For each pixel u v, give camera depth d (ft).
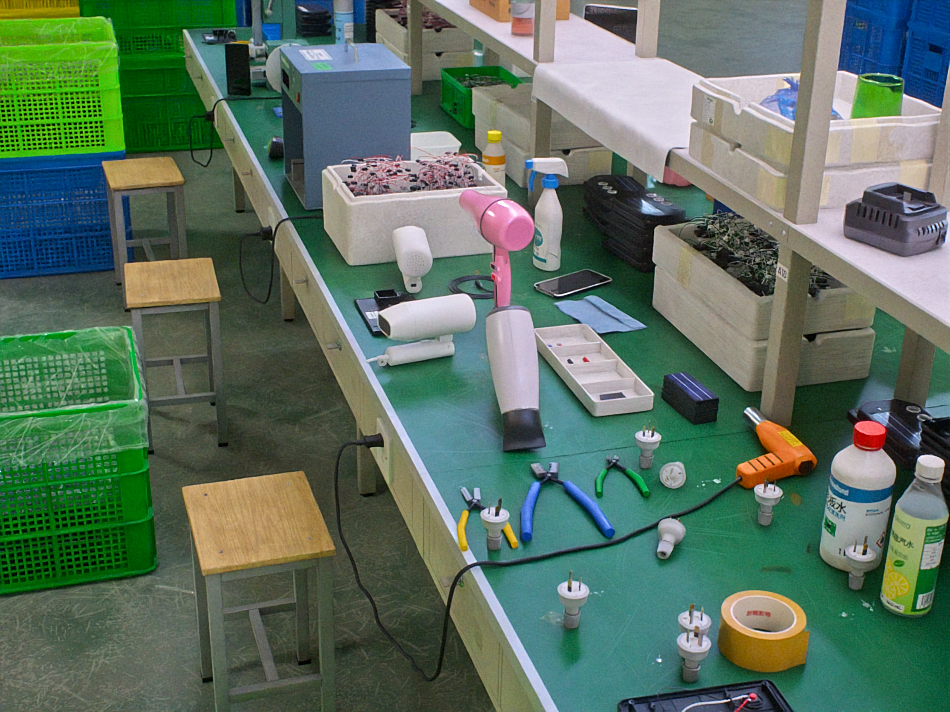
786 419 7.260
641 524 6.318
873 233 6.436
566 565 5.986
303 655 9.194
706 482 6.697
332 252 9.644
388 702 8.882
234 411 12.723
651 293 9.036
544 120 10.392
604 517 6.277
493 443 7.029
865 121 6.915
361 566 10.354
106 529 10.658
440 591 6.594
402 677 9.124
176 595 9.950
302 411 12.752
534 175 9.161
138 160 15.140
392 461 7.353
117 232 14.500
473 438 7.075
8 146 15.293
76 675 9.073
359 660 9.285
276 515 8.202
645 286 9.153
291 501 8.358
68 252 16.431
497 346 7.002
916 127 6.983
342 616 9.752
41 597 9.892
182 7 21.498
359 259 9.385
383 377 7.741
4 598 9.871
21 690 8.917
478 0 12.170
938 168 6.973
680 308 8.382
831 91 6.519
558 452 6.953
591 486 6.637
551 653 5.398
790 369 7.131
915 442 6.700
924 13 18.313
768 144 6.991
